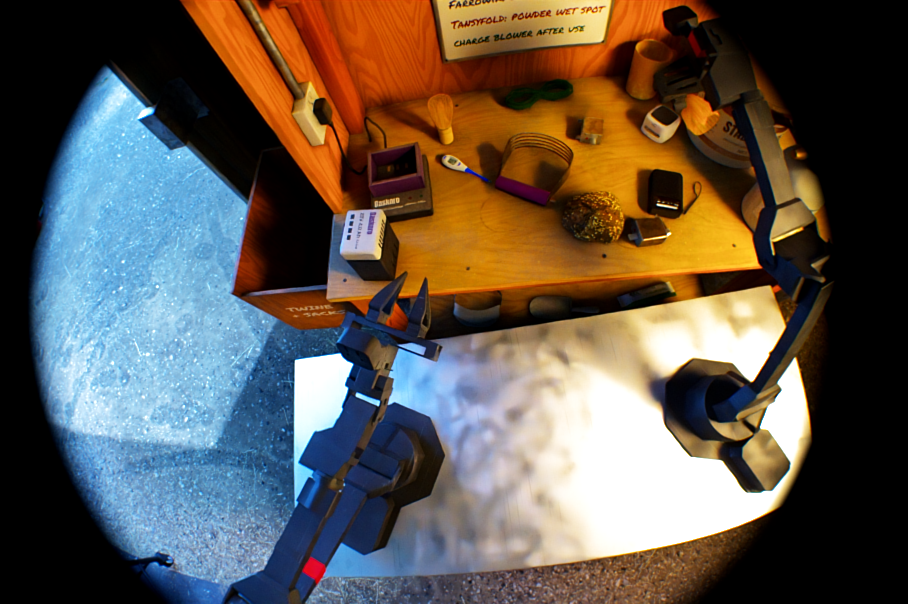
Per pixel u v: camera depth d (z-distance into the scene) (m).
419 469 0.714
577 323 0.771
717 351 0.695
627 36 0.709
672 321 0.735
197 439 1.582
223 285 1.863
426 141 0.828
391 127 0.865
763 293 0.714
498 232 0.710
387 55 0.767
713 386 0.603
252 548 1.368
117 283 2.040
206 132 0.956
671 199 0.645
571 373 0.737
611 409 0.699
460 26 0.701
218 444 1.555
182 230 2.076
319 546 0.494
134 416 1.686
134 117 2.731
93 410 1.749
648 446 0.661
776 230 0.368
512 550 0.641
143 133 2.587
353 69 0.797
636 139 0.732
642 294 1.073
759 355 0.674
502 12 0.671
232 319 1.776
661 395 0.689
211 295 1.856
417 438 0.730
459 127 0.826
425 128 0.843
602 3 0.639
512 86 0.846
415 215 0.738
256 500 1.437
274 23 0.539
